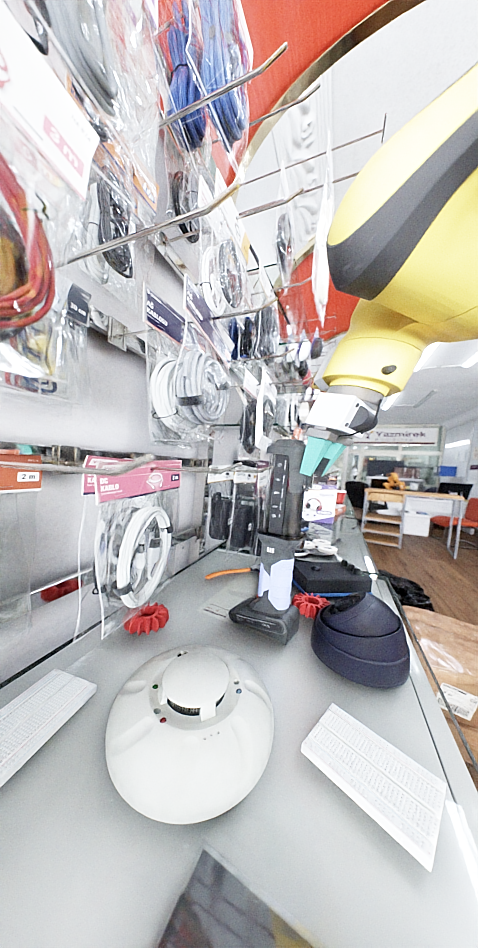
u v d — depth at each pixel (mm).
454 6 732
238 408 853
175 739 182
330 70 856
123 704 212
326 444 291
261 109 555
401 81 876
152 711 201
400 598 1531
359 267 165
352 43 513
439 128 117
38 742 197
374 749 203
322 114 955
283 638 328
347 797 184
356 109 949
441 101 119
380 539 3620
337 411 269
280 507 338
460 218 135
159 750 177
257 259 648
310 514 1132
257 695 224
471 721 876
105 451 358
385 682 269
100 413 370
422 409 5186
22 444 264
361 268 165
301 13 469
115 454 375
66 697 234
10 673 296
